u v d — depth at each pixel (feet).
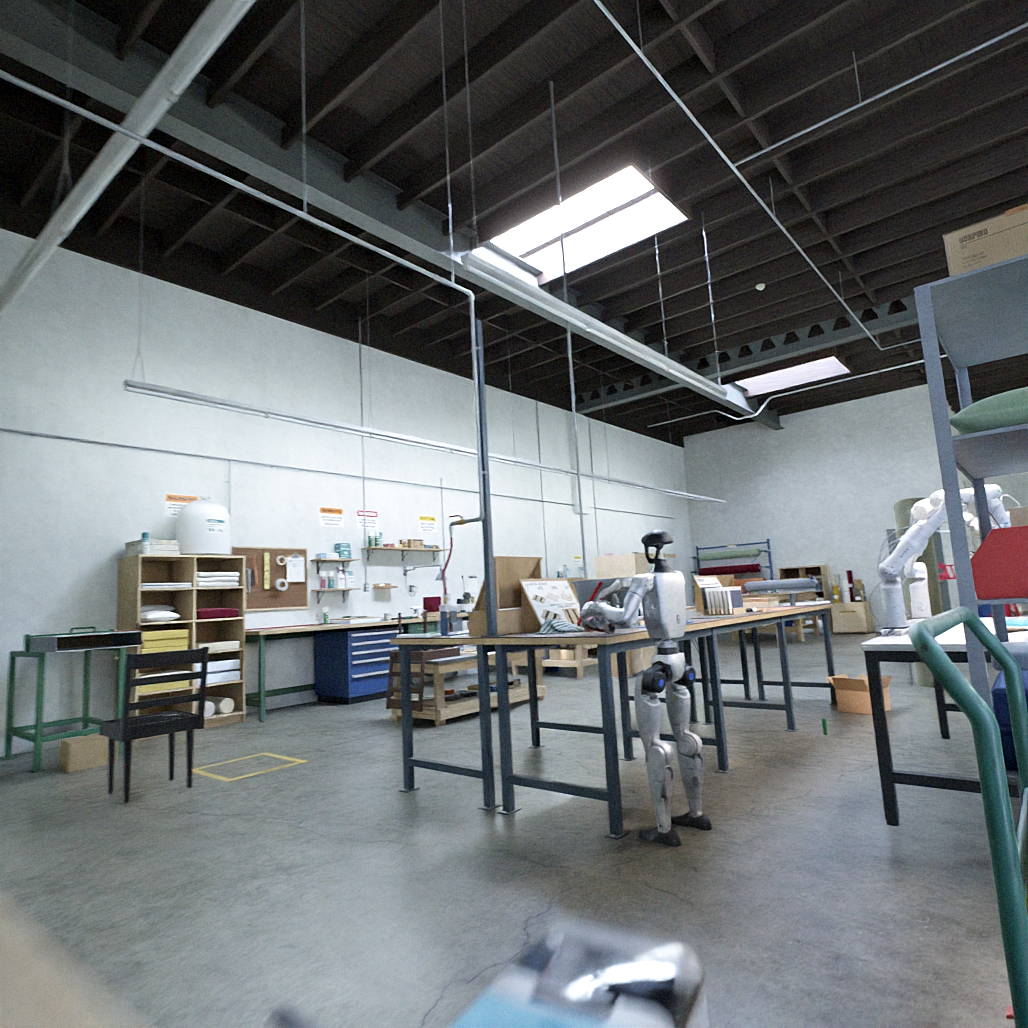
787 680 15.355
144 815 11.455
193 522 20.809
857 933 6.313
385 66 16.136
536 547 36.612
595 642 9.480
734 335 33.859
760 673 19.534
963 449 5.979
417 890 7.817
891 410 43.605
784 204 22.602
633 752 14.008
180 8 14.298
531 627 11.590
